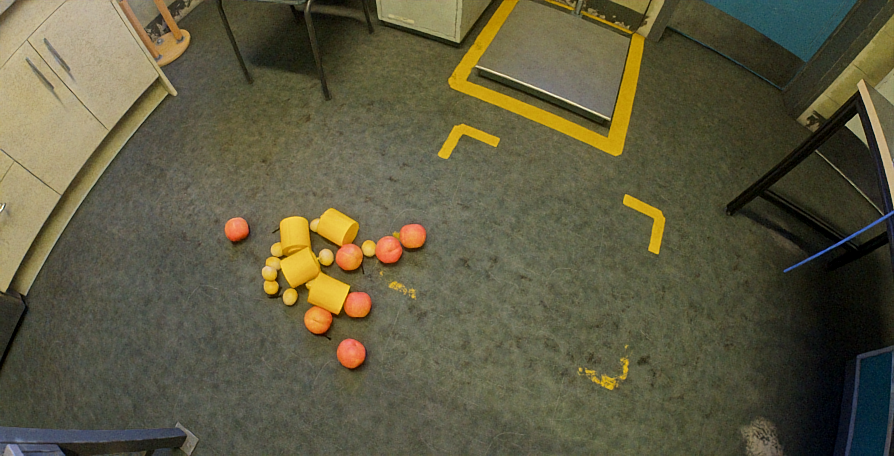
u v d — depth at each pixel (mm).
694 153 1433
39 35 798
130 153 1396
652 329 1118
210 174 1346
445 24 1535
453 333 1116
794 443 904
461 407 1022
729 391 1014
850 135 1260
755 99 1620
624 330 1118
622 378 1052
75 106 1063
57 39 874
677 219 1293
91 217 1256
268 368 1053
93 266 1164
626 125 1480
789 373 1021
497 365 1076
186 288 1149
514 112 1487
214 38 1717
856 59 1095
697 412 992
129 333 1066
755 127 1528
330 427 987
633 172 1378
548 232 1263
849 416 869
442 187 1331
